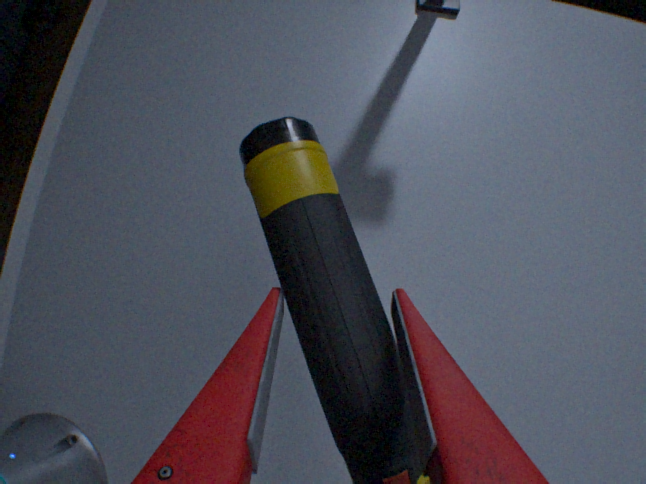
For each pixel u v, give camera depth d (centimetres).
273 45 50.0
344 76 48.9
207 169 46.2
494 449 8.8
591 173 46.1
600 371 40.9
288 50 49.8
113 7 51.9
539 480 7.9
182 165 46.3
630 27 51.4
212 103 48.1
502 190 45.5
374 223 44.7
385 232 44.5
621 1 160.1
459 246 44.1
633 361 41.0
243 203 45.2
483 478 8.1
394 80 48.7
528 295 42.8
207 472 8.3
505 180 45.8
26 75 129.6
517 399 40.4
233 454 8.8
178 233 44.5
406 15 51.1
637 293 42.8
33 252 44.0
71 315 42.4
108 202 45.3
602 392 40.4
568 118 47.7
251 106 48.0
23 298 42.8
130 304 42.7
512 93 48.4
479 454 8.7
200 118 47.6
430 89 48.5
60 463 34.5
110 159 46.5
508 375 41.0
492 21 51.0
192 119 47.6
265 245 44.1
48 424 38.1
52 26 132.9
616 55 50.1
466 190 45.5
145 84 48.8
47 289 43.0
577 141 47.0
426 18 51.0
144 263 43.7
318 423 40.0
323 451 39.4
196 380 41.0
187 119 47.6
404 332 13.3
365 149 46.7
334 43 50.0
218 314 42.5
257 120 47.5
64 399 40.3
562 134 47.2
